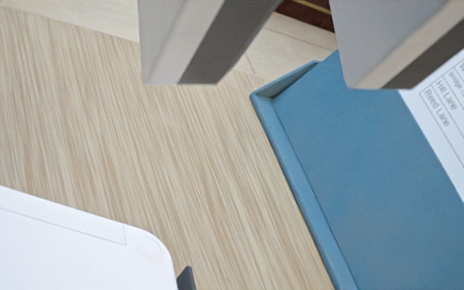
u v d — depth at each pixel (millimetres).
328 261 539
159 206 491
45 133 478
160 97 571
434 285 500
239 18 65
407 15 72
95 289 325
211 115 592
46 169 457
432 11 67
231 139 585
